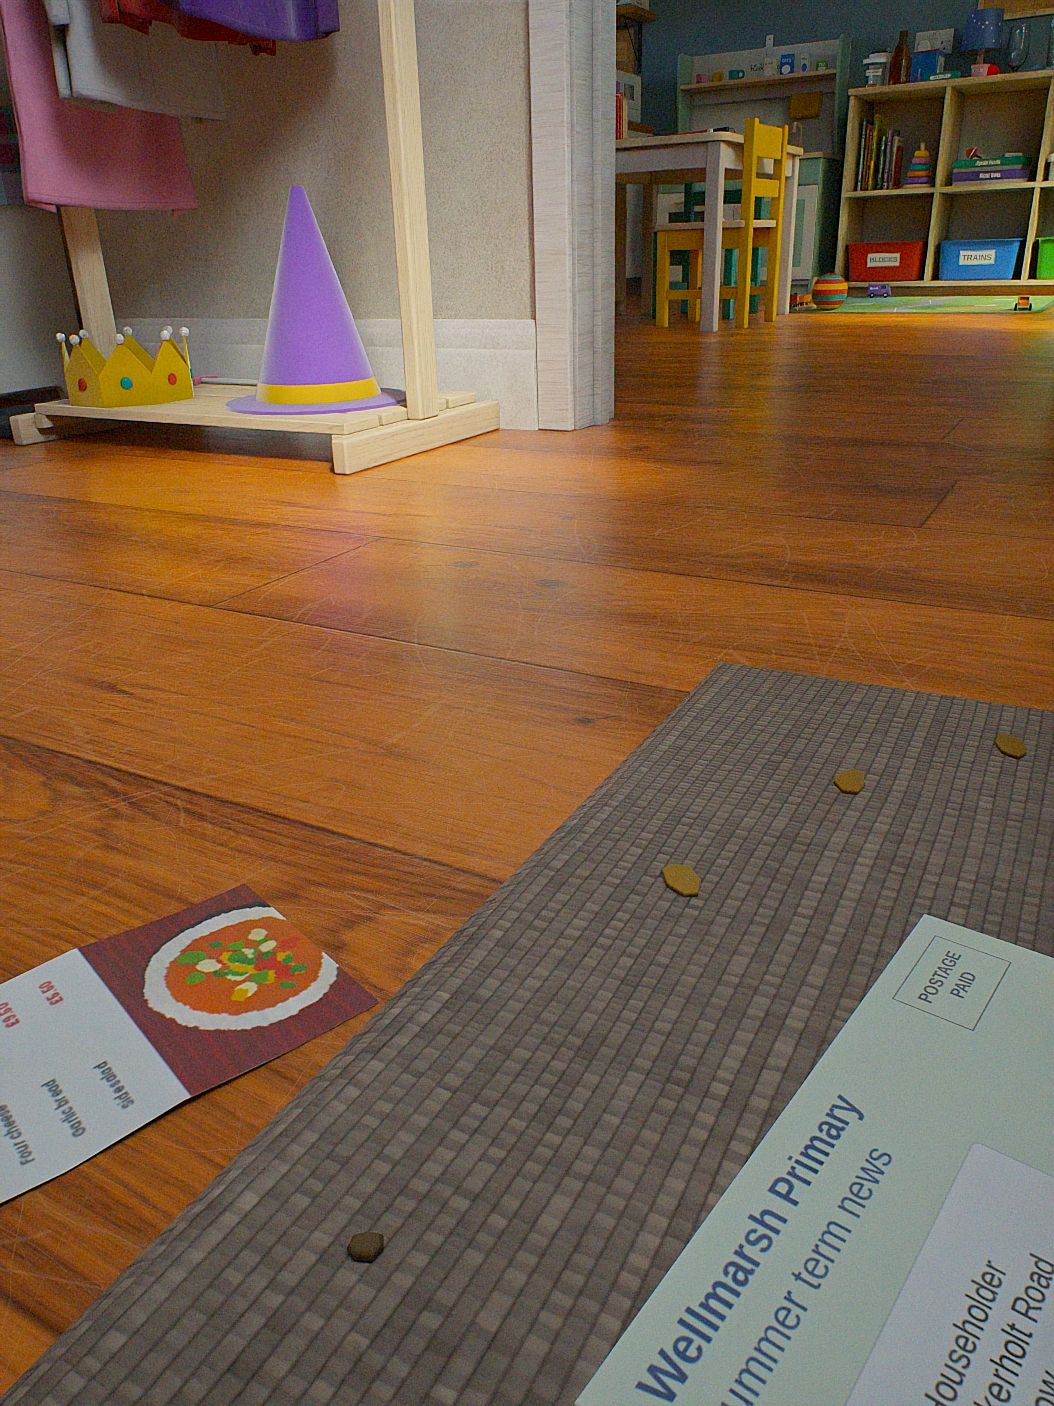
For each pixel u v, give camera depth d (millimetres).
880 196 4318
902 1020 327
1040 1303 239
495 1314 244
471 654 655
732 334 2836
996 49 4060
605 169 1352
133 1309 247
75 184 1367
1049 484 1044
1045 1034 319
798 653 639
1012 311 3255
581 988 350
